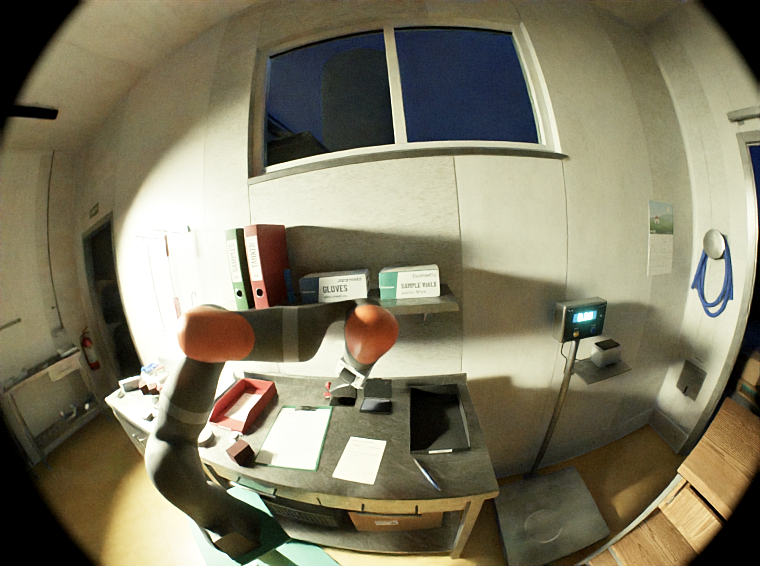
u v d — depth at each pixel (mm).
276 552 481
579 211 843
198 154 917
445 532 688
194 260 1029
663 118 638
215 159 918
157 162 938
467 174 863
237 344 404
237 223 971
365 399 897
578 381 996
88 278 1224
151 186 970
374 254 952
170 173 947
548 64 708
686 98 447
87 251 1203
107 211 1041
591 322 785
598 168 791
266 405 860
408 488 493
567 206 846
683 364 808
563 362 981
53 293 840
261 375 1032
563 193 837
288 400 906
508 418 1063
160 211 995
